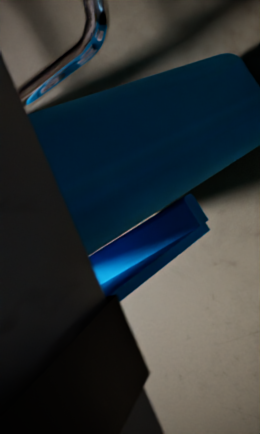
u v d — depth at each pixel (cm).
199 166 15.4
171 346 24.0
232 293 22.5
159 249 17.7
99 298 6.5
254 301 22.3
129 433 5.9
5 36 23.6
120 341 6.3
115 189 12.7
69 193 11.8
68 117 12.7
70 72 19.8
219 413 23.9
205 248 22.5
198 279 22.9
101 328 6.0
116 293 13.8
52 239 6.0
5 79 6.5
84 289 6.3
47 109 12.8
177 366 24.1
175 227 17.4
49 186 6.4
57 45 22.9
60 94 23.3
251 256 21.9
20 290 5.1
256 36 20.1
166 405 24.7
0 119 6.0
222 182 21.7
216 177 21.7
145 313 24.1
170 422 24.8
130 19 21.6
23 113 6.6
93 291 6.4
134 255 18.1
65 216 6.5
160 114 15.0
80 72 22.8
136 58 21.8
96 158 12.7
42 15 22.8
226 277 22.5
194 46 21.0
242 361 23.0
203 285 22.9
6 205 5.4
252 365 22.9
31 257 5.5
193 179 15.2
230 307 22.7
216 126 16.6
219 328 23.0
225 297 22.7
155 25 21.3
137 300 24.1
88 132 12.9
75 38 22.6
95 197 12.2
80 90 23.0
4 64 6.6
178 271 23.1
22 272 5.2
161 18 21.2
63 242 6.2
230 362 23.2
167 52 21.4
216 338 23.2
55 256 5.9
